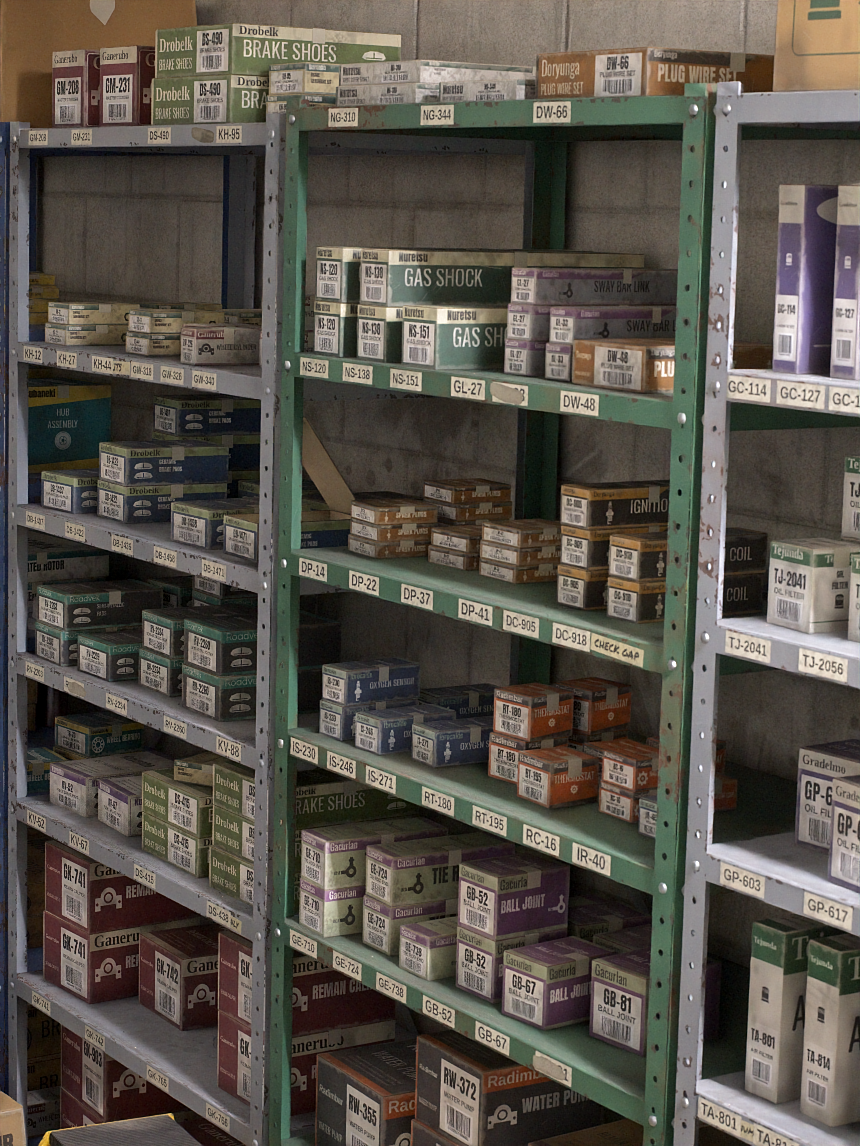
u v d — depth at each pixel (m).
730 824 3.155
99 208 5.091
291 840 3.685
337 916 3.603
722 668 2.899
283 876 3.652
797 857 2.842
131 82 4.043
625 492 3.153
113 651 4.173
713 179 2.793
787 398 2.692
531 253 3.485
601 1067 3.084
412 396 3.728
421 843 3.581
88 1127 3.770
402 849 3.545
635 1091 3.002
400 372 3.320
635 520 3.167
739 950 3.555
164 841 4.060
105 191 5.062
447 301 3.424
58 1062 4.827
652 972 2.941
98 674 4.205
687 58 2.964
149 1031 4.215
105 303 4.298
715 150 2.762
